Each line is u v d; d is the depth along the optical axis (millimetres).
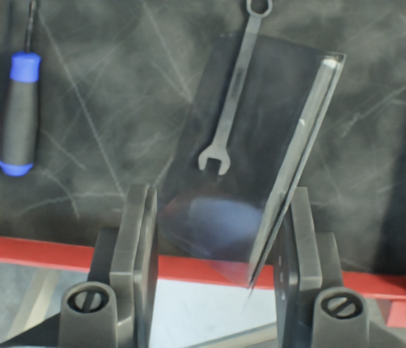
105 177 594
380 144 580
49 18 545
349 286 599
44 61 558
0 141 557
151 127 578
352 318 140
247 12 542
